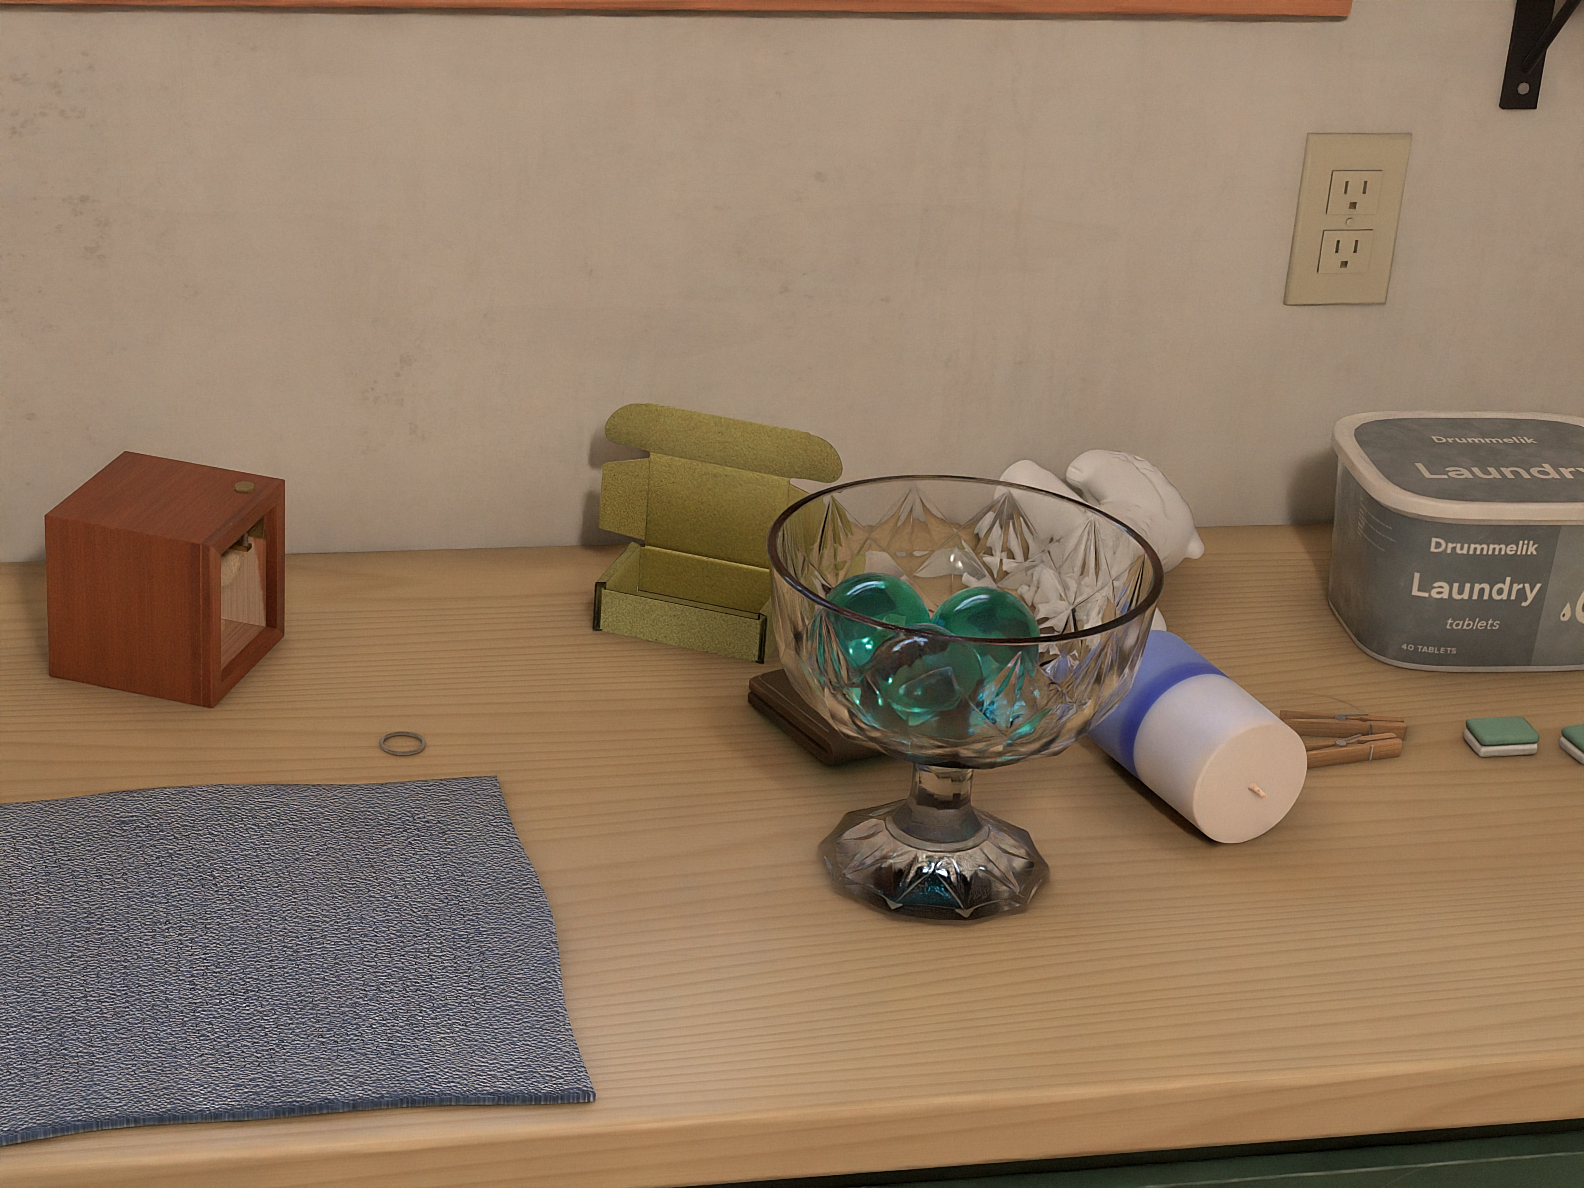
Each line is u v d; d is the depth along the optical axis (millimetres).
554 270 1965
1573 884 1740
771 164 1966
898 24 1946
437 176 1923
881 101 1965
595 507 2040
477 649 1900
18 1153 1425
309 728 1797
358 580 1972
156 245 1903
